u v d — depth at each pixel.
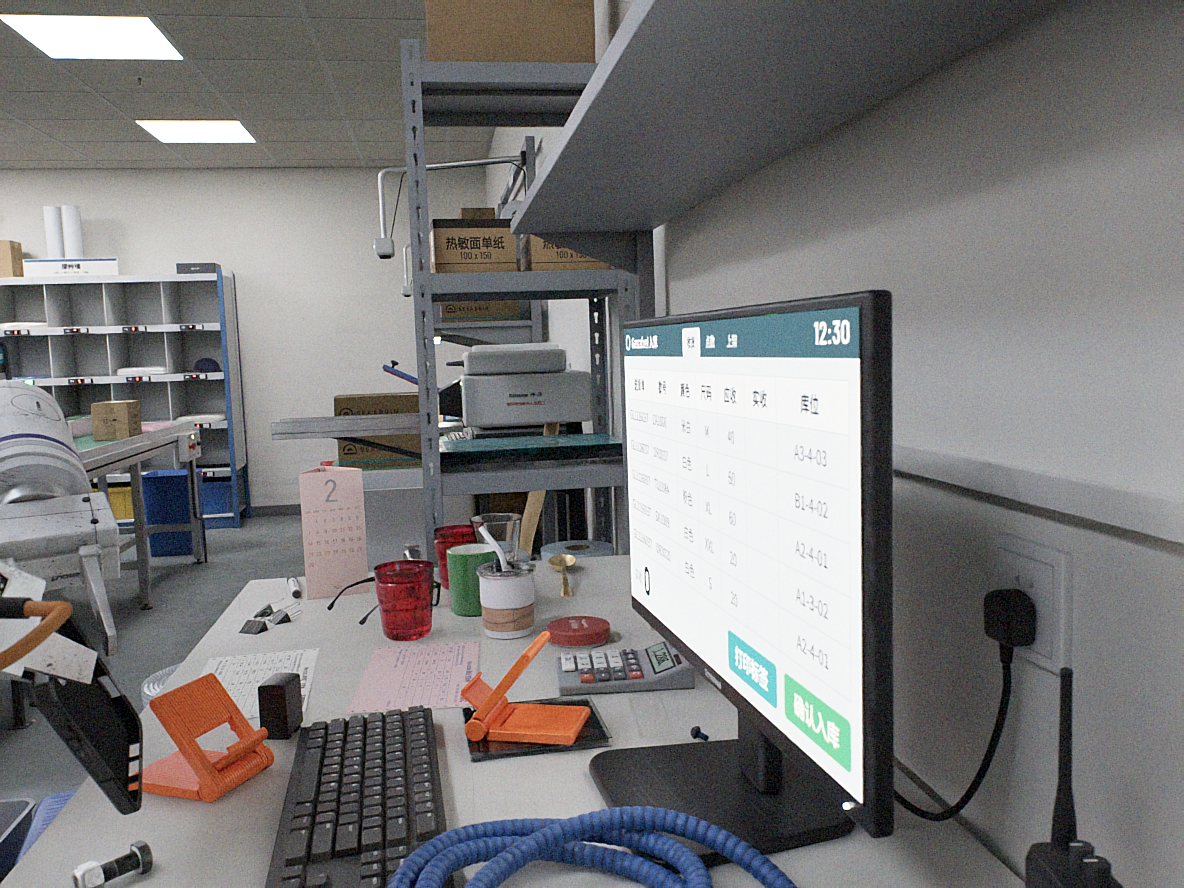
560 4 2.034
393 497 2.850
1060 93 0.651
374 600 1.566
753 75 0.755
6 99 5.073
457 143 6.524
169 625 4.425
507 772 0.913
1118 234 0.603
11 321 6.892
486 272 1.964
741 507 0.745
